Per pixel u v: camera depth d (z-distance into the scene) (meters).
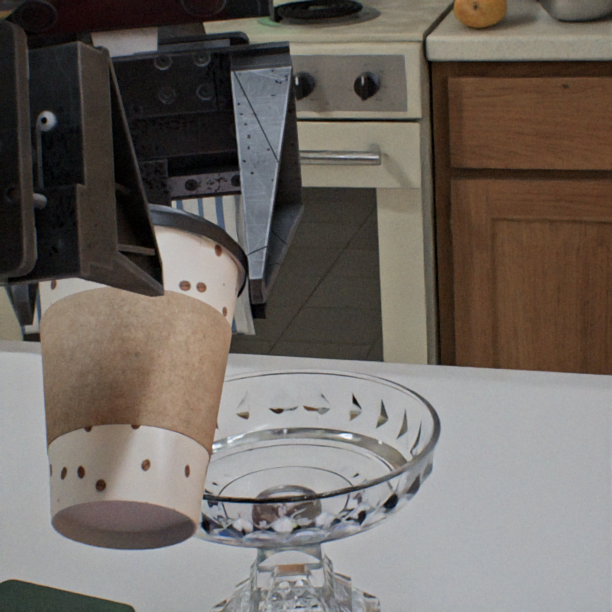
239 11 0.678
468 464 1.187
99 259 0.489
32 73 0.496
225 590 1.036
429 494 1.146
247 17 0.682
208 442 0.606
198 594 1.034
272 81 0.665
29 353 1.443
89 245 0.484
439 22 2.592
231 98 0.694
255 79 0.665
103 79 0.503
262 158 0.653
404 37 2.465
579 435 1.223
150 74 0.686
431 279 2.605
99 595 1.039
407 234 2.536
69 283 0.611
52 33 0.678
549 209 2.517
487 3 2.448
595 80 2.434
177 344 0.600
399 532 1.096
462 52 2.448
